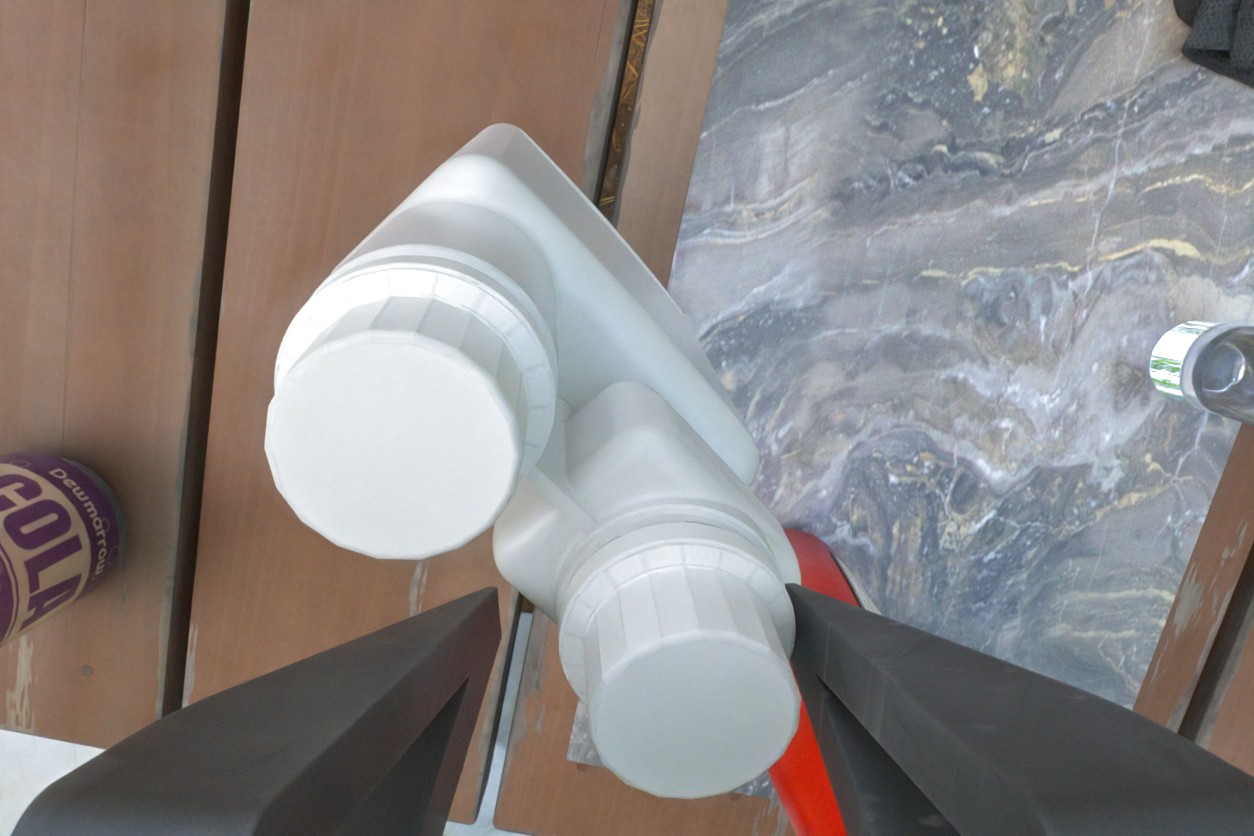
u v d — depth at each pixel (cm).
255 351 35.5
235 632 38.3
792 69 32.5
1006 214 33.5
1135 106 32.5
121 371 35.8
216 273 35.9
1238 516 36.0
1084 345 34.5
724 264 34.2
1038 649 37.5
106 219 34.4
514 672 44.3
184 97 33.3
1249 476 35.6
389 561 37.4
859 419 35.4
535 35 32.5
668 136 33.2
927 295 34.2
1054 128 32.7
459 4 32.3
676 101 32.9
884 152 33.1
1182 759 7.4
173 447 36.5
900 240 33.8
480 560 37.3
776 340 34.8
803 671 13.3
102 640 38.6
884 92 32.6
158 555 37.6
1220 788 6.9
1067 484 35.8
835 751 11.9
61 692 39.2
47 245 34.7
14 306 35.3
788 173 33.3
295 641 38.4
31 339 35.6
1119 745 7.8
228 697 9.2
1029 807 6.9
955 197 33.4
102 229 34.5
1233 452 35.4
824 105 32.8
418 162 33.6
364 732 8.9
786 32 32.2
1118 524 36.2
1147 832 6.6
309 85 33.1
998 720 8.4
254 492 36.8
